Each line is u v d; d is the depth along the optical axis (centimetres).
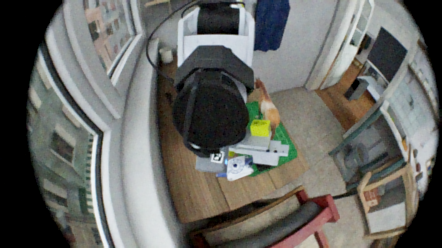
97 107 18.4
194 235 30.8
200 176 40.2
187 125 9.7
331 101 181.1
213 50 9.0
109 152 20.1
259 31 89.9
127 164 23.7
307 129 145.6
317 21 97.9
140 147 26.8
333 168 115.9
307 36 113.5
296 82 178.0
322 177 110.6
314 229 20.5
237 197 37.0
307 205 29.6
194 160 43.2
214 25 13.1
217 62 8.8
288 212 34.6
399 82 45.1
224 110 10.0
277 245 19.1
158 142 45.9
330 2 76.0
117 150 23.7
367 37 225.0
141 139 28.0
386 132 55.3
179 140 47.1
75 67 10.0
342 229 70.1
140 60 50.2
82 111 14.7
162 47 77.7
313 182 108.1
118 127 27.0
